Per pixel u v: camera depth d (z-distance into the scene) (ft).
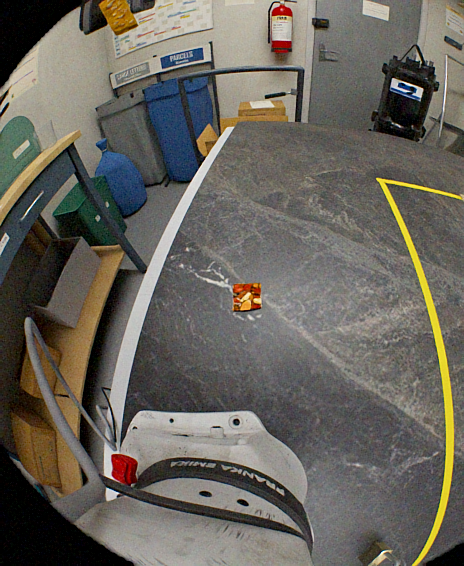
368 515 0.414
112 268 2.997
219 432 0.547
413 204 1.439
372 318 0.929
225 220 1.277
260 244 1.169
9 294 1.764
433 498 0.392
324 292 1.007
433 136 5.075
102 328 3.084
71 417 1.559
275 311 0.950
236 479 0.267
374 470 0.546
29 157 1.269
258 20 2.879
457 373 0.743
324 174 1.598
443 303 0.963
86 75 2.446
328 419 0.687
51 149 1.334
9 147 0.811
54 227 3.019
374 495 0.474
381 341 0.865
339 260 1.116
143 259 3.995
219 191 1.451
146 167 4.920
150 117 3.783
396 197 1.473
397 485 0.485
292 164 1.677
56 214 2.749
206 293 0.993
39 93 1.317
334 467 0.571
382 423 0.661
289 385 0.768
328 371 0.799
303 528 0.195
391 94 2.637
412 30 2.519
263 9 2.610
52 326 2.282
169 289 0.999
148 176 5.153
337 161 1.741
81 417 2.071
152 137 4.551
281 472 0.418
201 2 2.192
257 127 2.213
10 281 1.812
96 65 2.569
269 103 4.090
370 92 4.391
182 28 2.759
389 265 1.103
